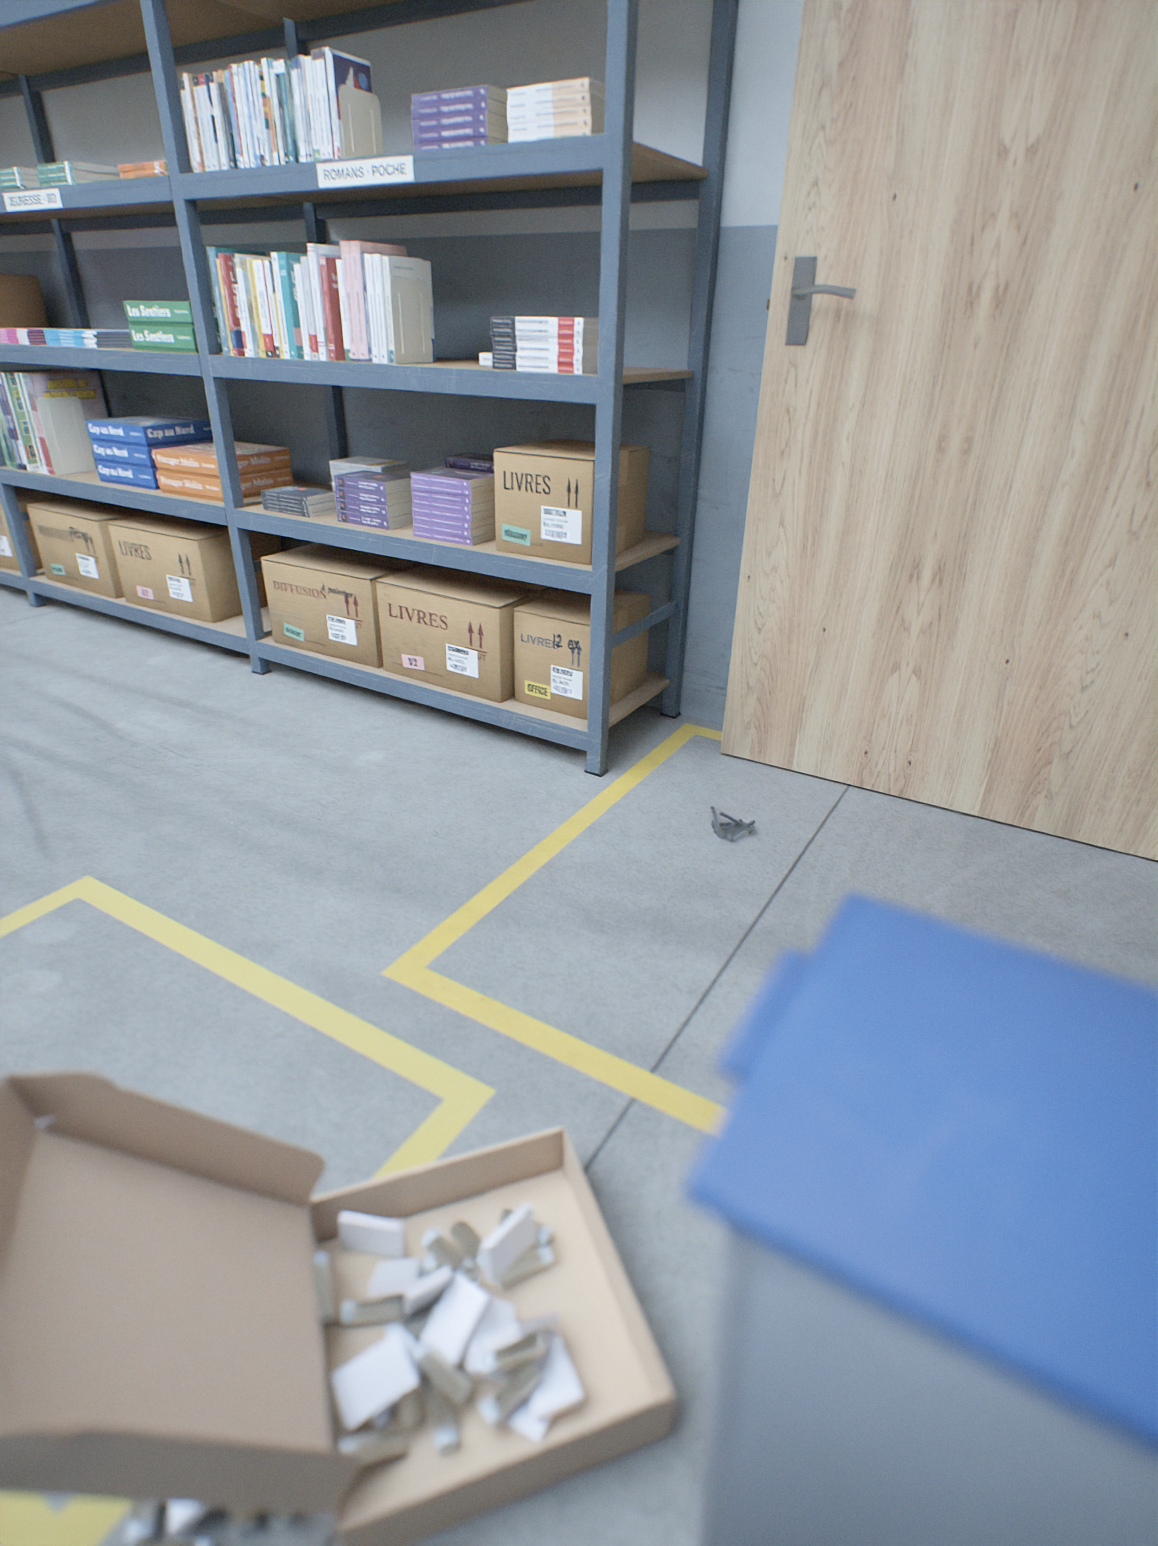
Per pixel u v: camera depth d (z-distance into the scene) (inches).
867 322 63.53
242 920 60.07
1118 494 60.17
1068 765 69.00
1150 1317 14.00
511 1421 32.52
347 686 98.64
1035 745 69.64
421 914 61.07
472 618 81.73
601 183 74.04
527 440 90.22
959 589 67.76
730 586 84.69
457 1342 34.13
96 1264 28.64
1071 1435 13.62
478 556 77.27
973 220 58.04
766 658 78.14
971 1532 16.09
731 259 73.00
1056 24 52.26
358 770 80.35
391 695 96.53
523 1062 49.04
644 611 84.94
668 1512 30.58
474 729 88.91
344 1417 32.00
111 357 92.81
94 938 58.04
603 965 56.59
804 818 74.06
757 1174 16.22
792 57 65.23
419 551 80.69
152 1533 29.40
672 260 75.54
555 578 73.84
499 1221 39.66
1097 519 61.37
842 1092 18.01
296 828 71.02
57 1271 27.53
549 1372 33.67
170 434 100.58
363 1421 32.85
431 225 86.35
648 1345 33.28
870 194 60.30
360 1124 45.05
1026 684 68.12
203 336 84.48
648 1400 31.11
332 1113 45.64
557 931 59.66
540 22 73.58
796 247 63.85
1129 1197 15.94
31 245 119.27
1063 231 55.97
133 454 100.02
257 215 95.47
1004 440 62.24
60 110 106.55
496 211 82.22
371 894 63.08
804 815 74.51
